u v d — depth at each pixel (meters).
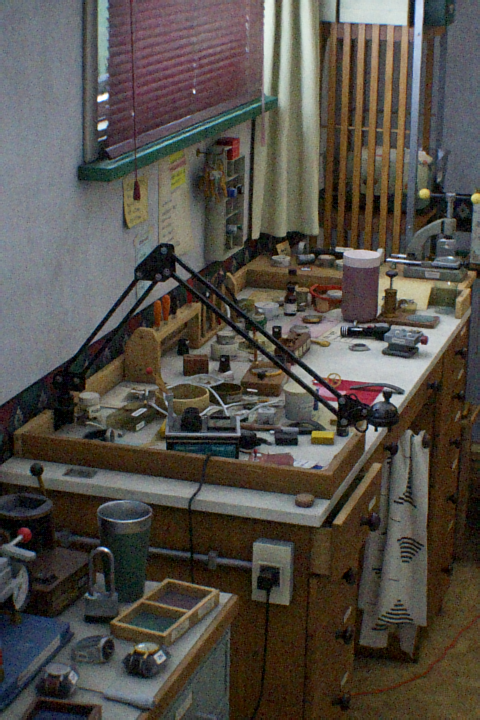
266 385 3.543
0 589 2.291
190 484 3.033
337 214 4.675
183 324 3.995
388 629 3.963
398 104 4.911
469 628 4.500
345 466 3.059
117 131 3.393
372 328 3.992
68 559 2.630
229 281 4.094
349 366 3.778
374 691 4.130
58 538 3.085
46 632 2.439
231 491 3.003
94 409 3.326
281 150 4.496
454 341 4.167
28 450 3.137
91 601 2.531
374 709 4.049
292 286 4.177
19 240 3.098
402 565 3.789
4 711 2.261
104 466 3.095
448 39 5.131
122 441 3.250
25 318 3.165
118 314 3.646
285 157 4.509
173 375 3.682
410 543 3.779
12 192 3.044
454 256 4.890
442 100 4.862
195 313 3.830
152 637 2.459
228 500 2.960
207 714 2.506
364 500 3.099
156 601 2.606
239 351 3.876
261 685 3.003
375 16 4.471
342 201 4.658
